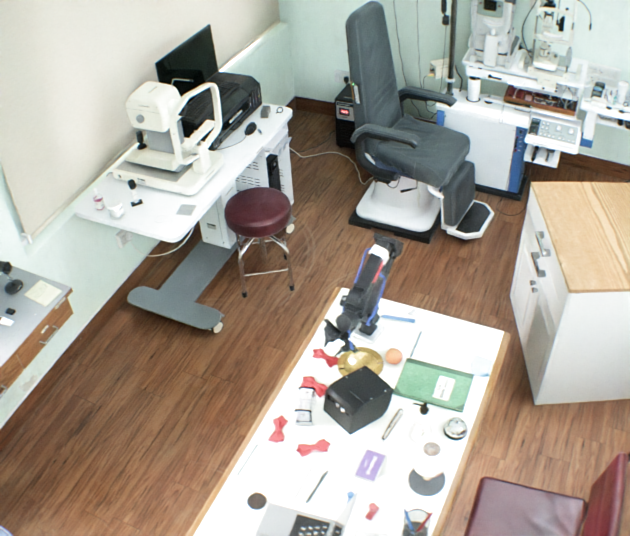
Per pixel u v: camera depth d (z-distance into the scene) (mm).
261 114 3719
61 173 3246
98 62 3273
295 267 4057
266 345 3616
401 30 4637
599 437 3054
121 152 3651
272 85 4992
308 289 3915
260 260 4117
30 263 3097
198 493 2965
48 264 3223
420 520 2038
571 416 3161
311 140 5091
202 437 3195
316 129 5207
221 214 3879
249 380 3445
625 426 3085
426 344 2578
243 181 3915
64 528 2824
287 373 2510
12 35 2683
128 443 3175
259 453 2246
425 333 2620
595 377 3085
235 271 4056
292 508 2094
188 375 3483
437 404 2367
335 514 2072
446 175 3845
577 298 2734
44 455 3122
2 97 2739
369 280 2414
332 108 5303
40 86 2942
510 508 2306
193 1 3883
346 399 2240
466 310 3732
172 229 3049
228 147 3534
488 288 3850
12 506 2901
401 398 2399
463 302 3778
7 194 2981
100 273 3646
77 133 3279
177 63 3561
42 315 2713
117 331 3732
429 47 4633
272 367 3502
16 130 2877
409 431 2293
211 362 3543
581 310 2781
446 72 4225
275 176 4017
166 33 3734
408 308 2724
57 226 3247
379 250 2448
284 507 2081
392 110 4103
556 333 2896
